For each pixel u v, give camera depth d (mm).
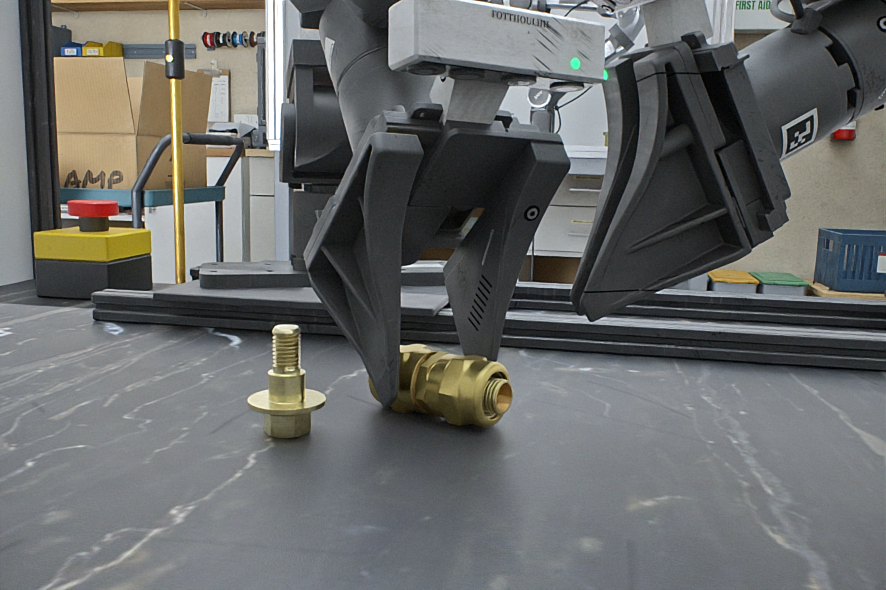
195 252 3379
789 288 3150
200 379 441
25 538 255
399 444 348
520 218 379
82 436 348
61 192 1856
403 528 269
